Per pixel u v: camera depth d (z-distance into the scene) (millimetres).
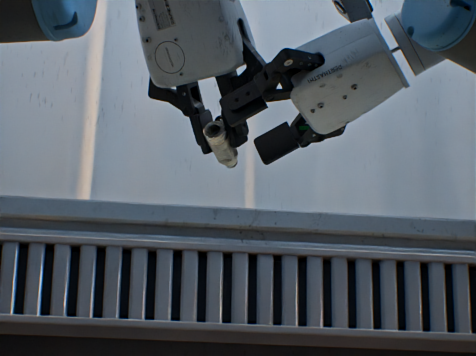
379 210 1537
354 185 1552
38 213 607
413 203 1553
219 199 1519
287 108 1586
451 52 938
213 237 619
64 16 666
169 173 1522
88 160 1508
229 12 1069
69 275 558
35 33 680
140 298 555
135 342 588
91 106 1533
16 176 1501
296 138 1146
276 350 596
